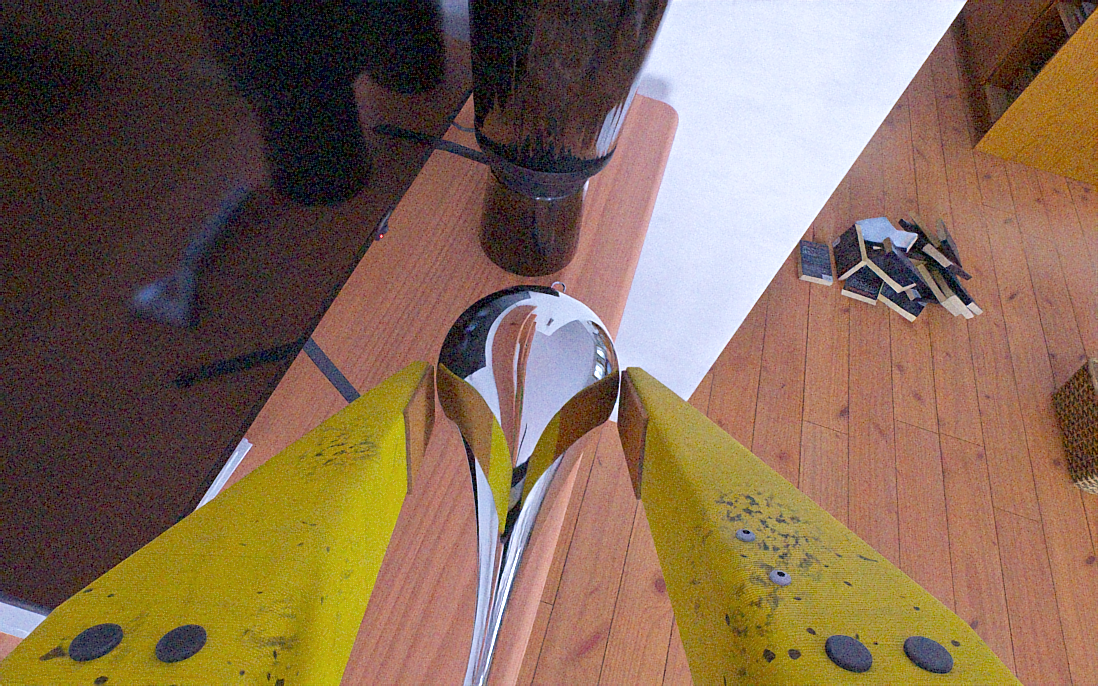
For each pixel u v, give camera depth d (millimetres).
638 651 1365
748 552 79
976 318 2103
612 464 1610
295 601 69
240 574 71
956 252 2212
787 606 69
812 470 1682
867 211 2348
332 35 374
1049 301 2203
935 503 1678
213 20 276
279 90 340
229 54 293
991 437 1829
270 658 62
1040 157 2632
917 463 1742
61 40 211
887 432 1787
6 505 252
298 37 341
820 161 912
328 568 78
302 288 442
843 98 829
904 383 1899
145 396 314
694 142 949
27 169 214
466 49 619
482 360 138
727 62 837
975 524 1659
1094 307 2219
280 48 329
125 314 282
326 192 431
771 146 916
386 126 492
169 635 61
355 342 547
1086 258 2371
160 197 279
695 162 976
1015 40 2644
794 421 1764
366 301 574
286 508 85
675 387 1490
